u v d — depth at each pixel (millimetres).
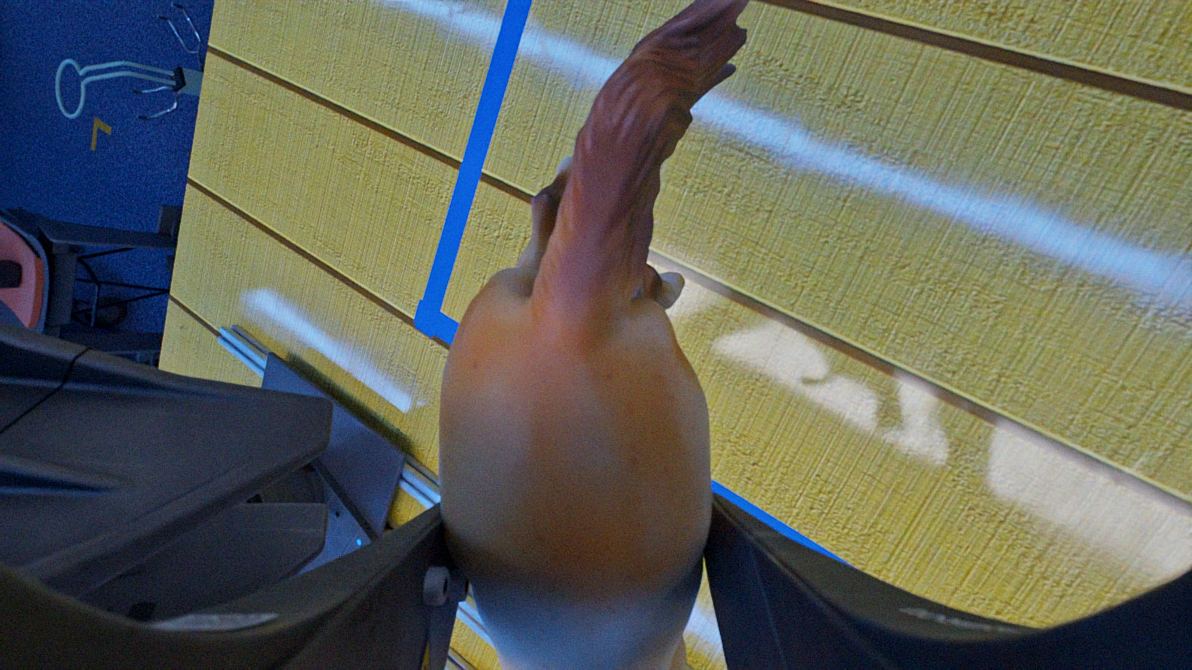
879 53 370
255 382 706
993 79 345
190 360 765
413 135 552
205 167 707
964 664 50
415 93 546
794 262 407
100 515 100
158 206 2400
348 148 593
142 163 2421
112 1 2399
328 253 623
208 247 721
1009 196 347
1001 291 354
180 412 118
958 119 355
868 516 402
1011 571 367
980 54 346
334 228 615
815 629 78
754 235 417
